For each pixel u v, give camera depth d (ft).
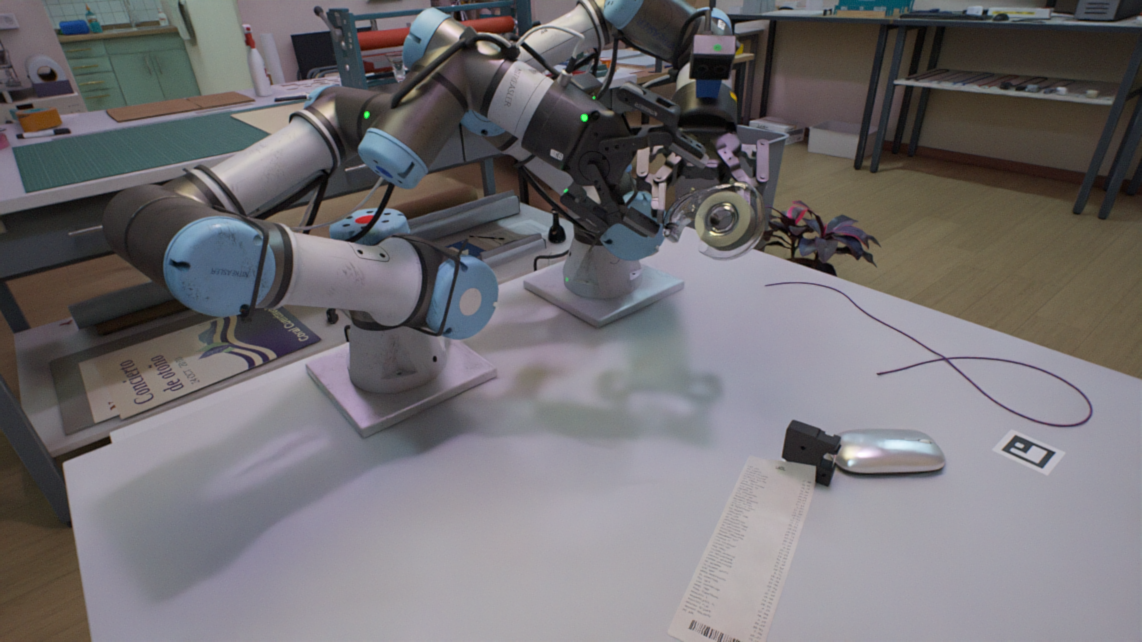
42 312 9.524
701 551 1.882
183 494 2.196
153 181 4.984
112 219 1.718
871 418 2.370
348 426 2.480
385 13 7.321
